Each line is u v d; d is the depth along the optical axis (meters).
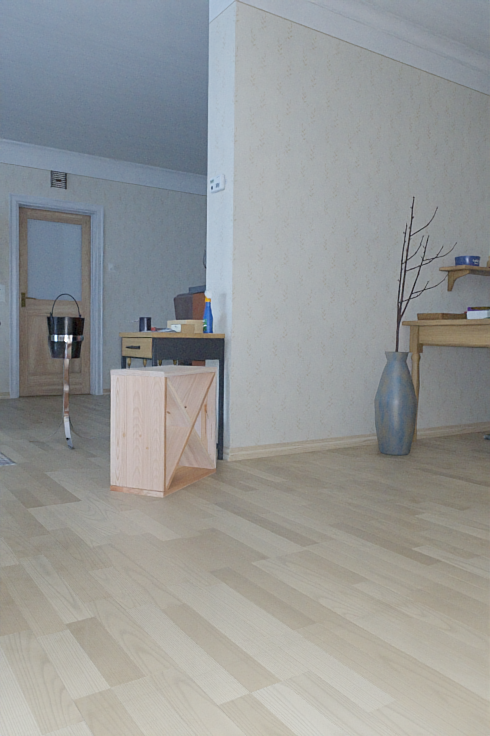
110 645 1.228
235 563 1.685
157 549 1.788
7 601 1.425
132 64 4.195
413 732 0.968
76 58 4.116
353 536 1.931
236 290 3.087
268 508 2.237
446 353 4.008
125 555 1.736
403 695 1.069
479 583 1.569
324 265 3.399
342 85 3.413
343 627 1.319
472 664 1.174
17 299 6.036
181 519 2.087
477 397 4.210
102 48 3.969
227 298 3.112
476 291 4.152
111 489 2.462
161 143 5.894
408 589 1.525
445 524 2.070
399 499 2.388
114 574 1.596
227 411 3.126
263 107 3.128
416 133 3.758
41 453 3.226
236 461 3.085
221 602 1.435
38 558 1.703
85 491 2.447
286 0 3.177
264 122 3.135
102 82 4.499
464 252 4.063
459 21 3.574
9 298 5.980
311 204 3.329
